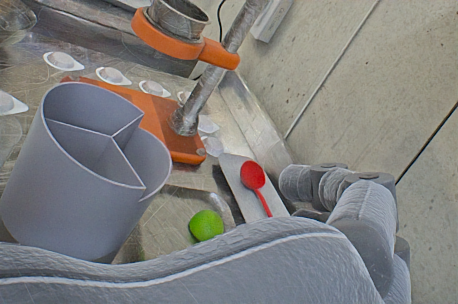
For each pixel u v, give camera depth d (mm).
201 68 1158
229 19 1123
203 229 525
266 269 68
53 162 324
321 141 736
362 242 86
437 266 524
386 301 101
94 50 869
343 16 792
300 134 782
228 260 68
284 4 917
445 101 584
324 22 828
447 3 629
